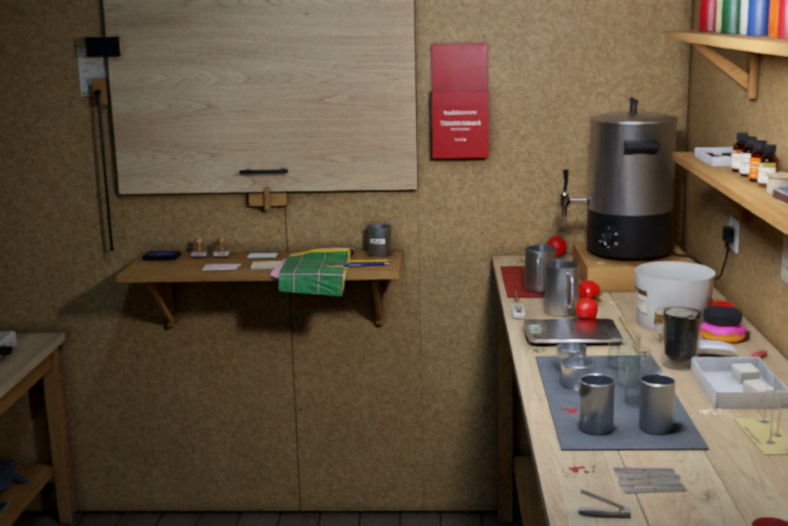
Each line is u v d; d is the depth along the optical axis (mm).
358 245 3257
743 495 1629
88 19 3123
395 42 3073
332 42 3081
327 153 3160
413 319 3308
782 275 2258
